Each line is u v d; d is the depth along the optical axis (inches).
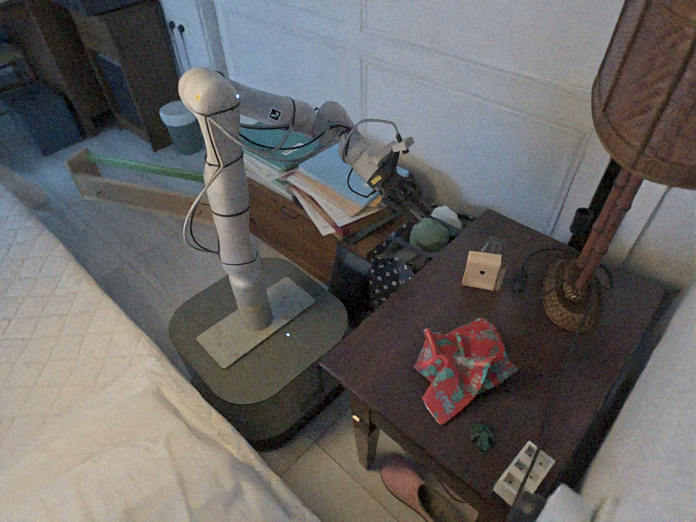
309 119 40.11
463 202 65.28
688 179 23.53
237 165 37.56
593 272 37.66
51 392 38.61
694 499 11.79
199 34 85.64
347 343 39.36
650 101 23.00
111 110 120.26
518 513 20.71
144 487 22.23
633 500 17.00
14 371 40.20
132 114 104.14
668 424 19.04
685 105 21.60
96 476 24.20
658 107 22.52
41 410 37.48
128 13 86.55
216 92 32.51
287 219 71.65
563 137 50.04
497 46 49.61
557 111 48.94
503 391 35.69
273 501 22.96
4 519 24.26
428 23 53.81
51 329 43.32
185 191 93.75
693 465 13.36
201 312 56.08
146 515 21.04
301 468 54.02
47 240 51.91
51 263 49.30
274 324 53.90
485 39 50.11
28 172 100.84
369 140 71.83
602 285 42.90
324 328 53.72
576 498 18.89
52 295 46.37
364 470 53.60
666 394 23.13
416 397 35.60
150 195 85.68
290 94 81.80
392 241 59.18
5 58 102.19
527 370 36.91
